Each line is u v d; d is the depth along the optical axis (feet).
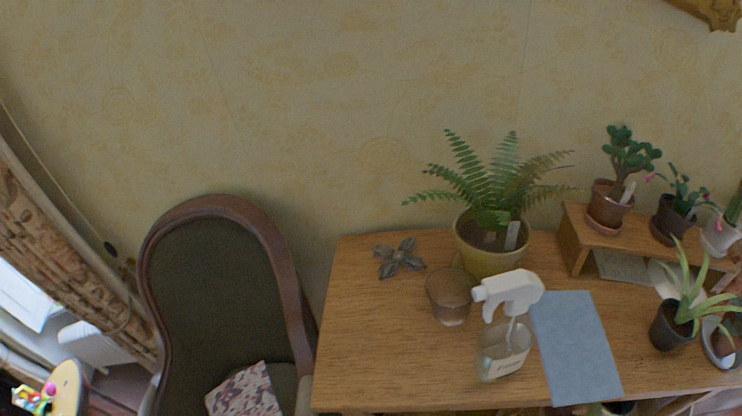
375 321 1.988
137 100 0.798
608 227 1.803
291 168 1.714
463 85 1.303
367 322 1.985
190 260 1.956
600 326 1.985
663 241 1.844
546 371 1.854
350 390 1.812
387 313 2.010
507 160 1.533
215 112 1.147
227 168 1.563
